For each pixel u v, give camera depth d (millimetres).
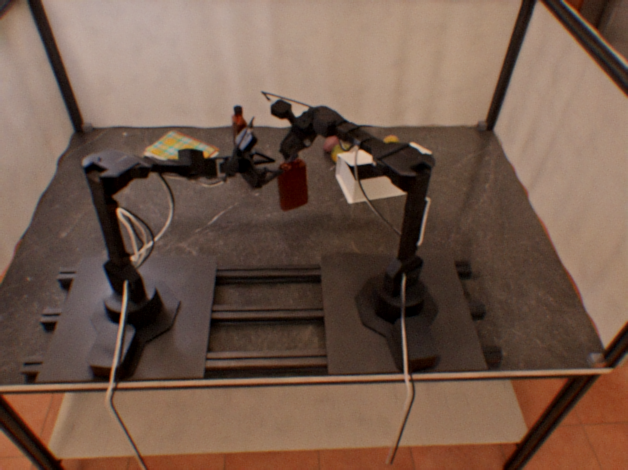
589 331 1356
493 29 1763
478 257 1533
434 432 1717
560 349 1314
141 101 1893
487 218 1655
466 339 1274
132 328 1209
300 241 1562
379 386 1831
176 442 1673
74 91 1855
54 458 1616
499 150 1919
